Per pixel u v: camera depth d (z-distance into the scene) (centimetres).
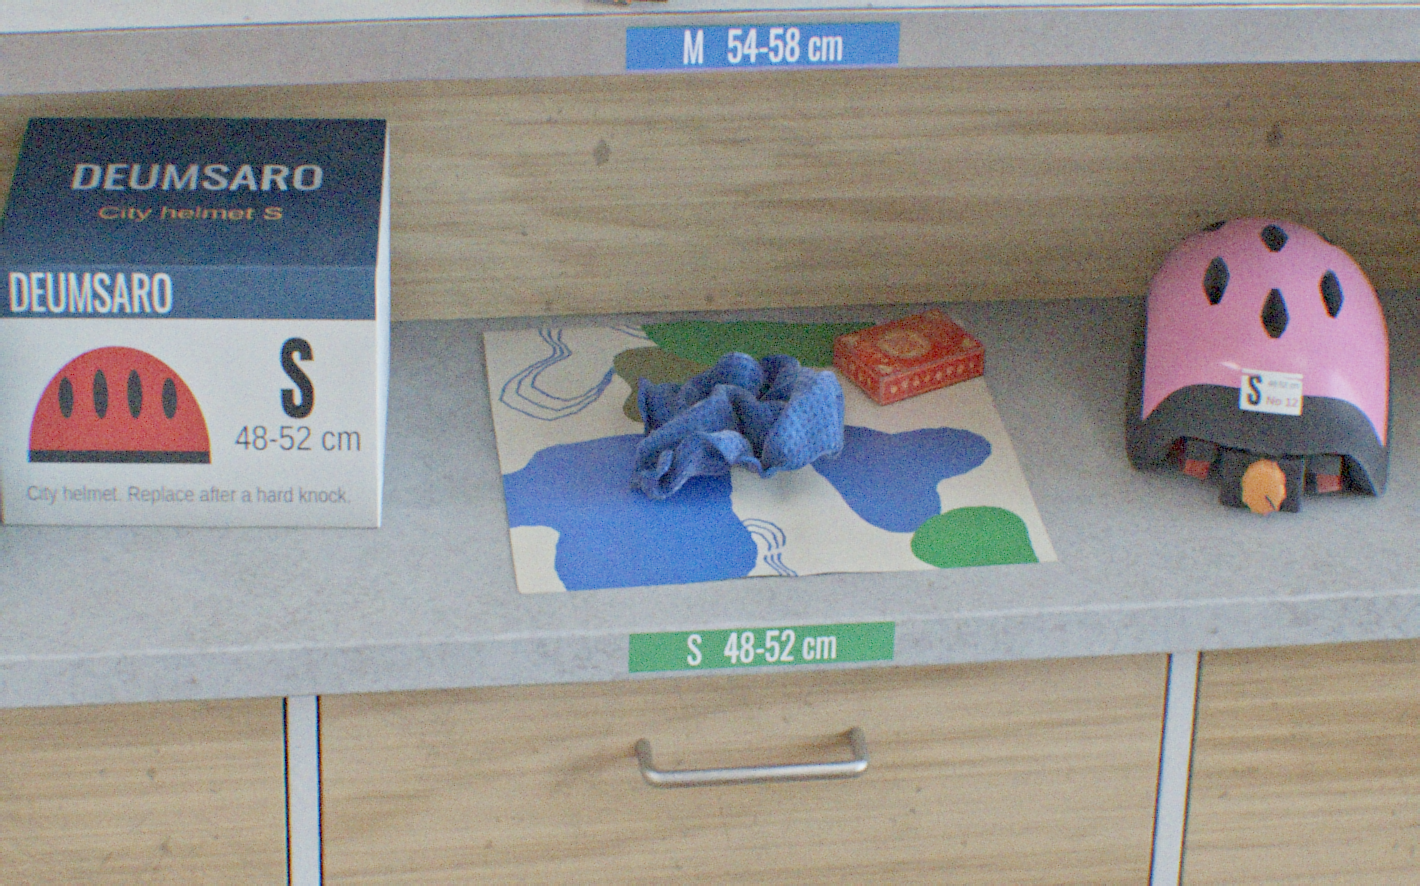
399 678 214.1
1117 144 249.9
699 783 219.0
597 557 221.7
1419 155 253.6
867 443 235.0
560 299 248.0
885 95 246.0
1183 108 249.6
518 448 232.4
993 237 251.1
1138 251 253.1
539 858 223.8
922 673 223.0
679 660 216.4
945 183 249.0
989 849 228.5
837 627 217.1
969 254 251.3
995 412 239.2
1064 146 249.3
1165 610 220.2
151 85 205.6
